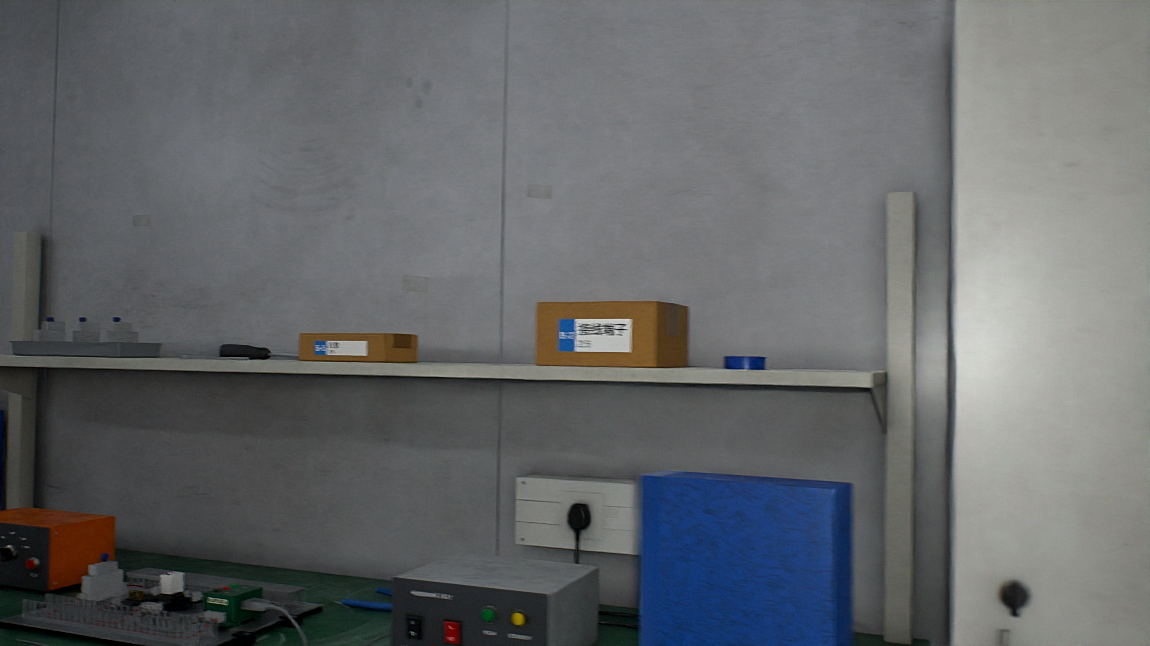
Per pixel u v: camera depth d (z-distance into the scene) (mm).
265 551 2015
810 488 976
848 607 997
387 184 1937
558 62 1812
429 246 1898
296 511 1990
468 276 1865
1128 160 928
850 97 1619
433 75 1908
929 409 1558
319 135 2000
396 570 1901
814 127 1639
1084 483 933
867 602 1583
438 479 1874
